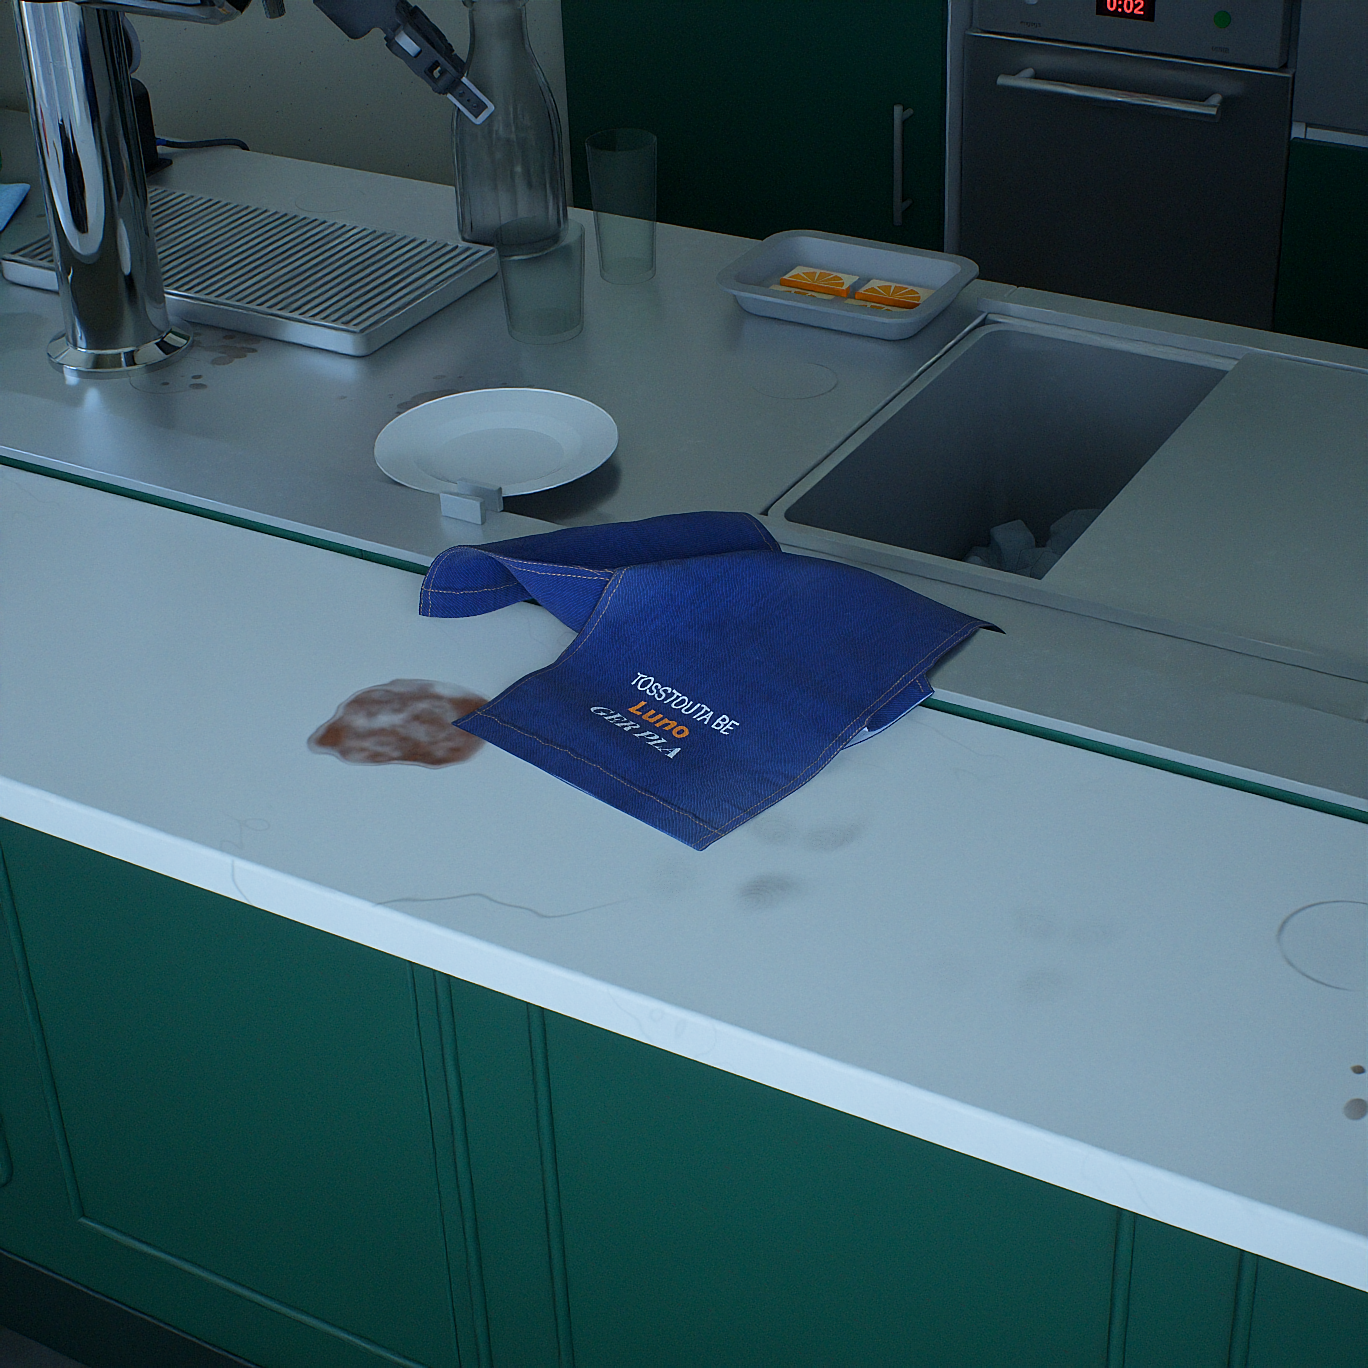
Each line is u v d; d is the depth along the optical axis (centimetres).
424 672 149.2
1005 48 329.8
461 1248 193.6
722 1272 178.7
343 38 316.7
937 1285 167.7
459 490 164.5
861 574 151.5
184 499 168.1
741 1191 173.4
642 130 360.5
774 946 125.2
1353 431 181.2
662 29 350.7
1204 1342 157.5
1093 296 340.7
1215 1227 110.0
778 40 342.1
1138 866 129.8
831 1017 120.3
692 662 146.0
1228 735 137.7
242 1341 216.9
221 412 193.5
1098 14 320.7
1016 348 202.1
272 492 167.5
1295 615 159.1
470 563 155.7
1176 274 332.8
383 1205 196.2
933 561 166.3
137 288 198.8
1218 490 174.1
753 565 150.7
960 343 199.4
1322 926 124.8
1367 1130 112.0
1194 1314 156.8
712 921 127.2
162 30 287.3
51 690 149.1
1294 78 312.6
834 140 345.1
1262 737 137.4
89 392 197.7
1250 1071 115.7
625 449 185.2
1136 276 335.9
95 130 191.3
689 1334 184.1
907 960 123.8
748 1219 174.4
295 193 234.4
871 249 209.4
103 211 194.5
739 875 130.5
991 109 335.1
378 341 201.7
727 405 191.0
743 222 359.2
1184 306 334.4
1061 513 207.4
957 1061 117.2
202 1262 214.1
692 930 126.6
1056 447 204.6
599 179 368.5
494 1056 180.2
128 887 193.3
